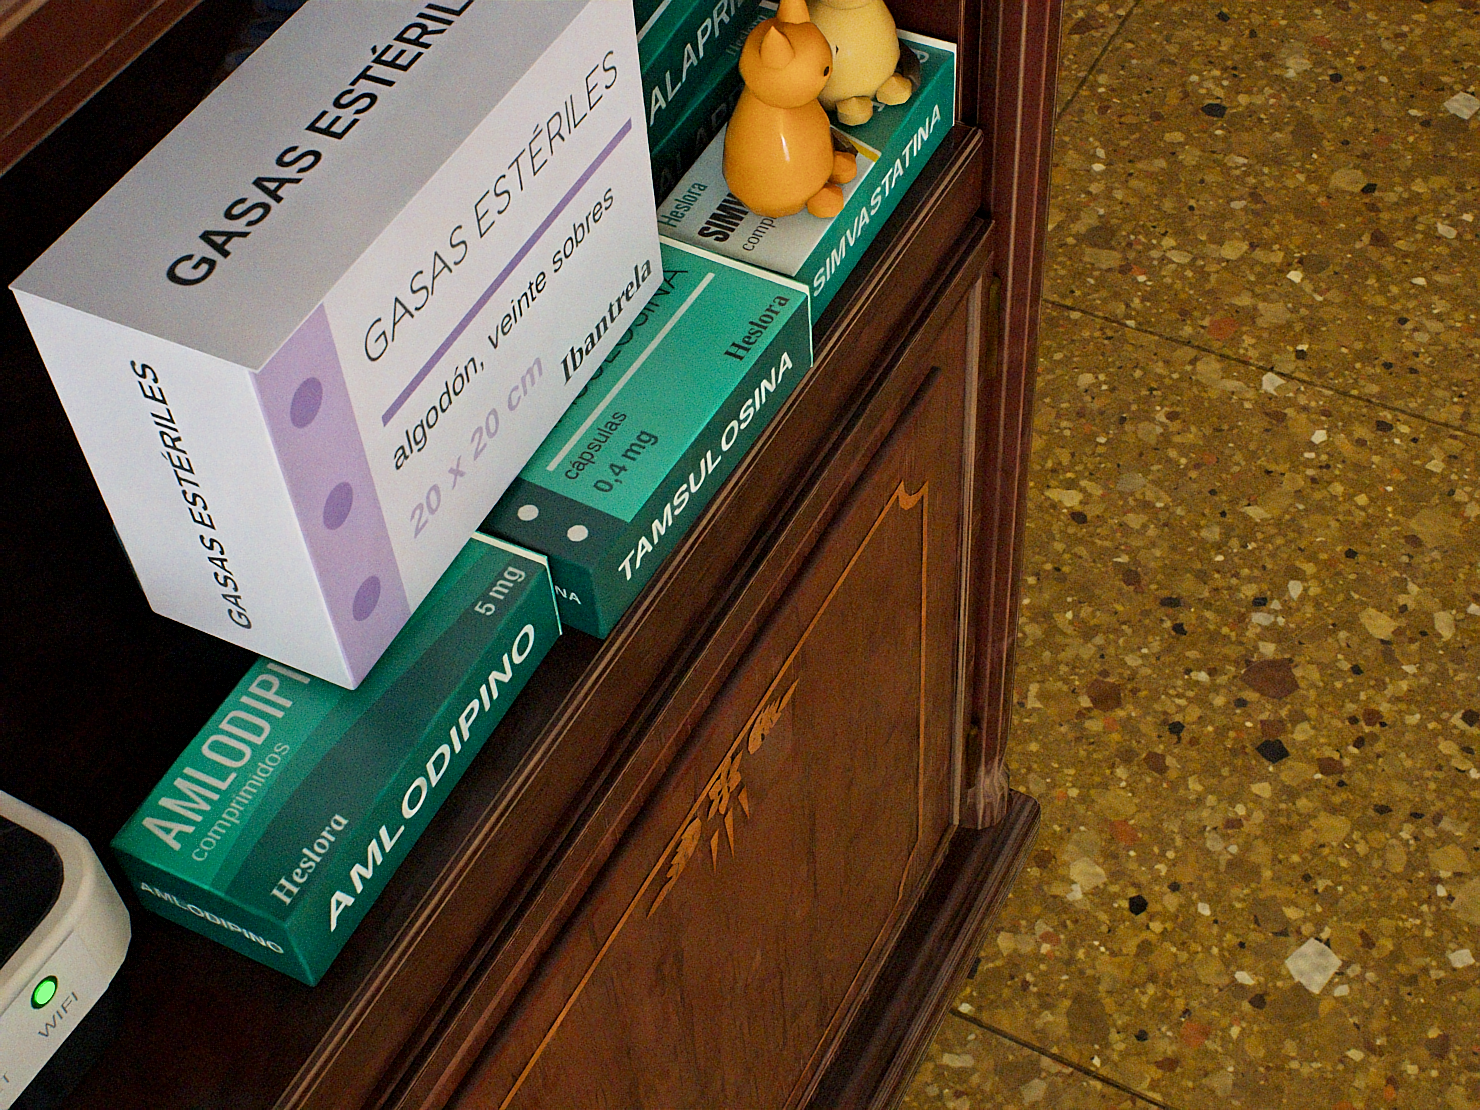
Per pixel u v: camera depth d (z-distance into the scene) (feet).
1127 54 3.986
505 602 1.300
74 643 1.393
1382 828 2.830
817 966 2.060
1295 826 2.840
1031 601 3.121
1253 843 2.826
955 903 2.482
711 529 1.447
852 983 2.219
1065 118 3.869
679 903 1.601
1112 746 2.942
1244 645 3.046
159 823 1.205
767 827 1.744
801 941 1.971
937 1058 2.643
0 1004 1.054
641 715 1.446
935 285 1.719
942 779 2.341
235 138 1.163
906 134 1.604
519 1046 1.396
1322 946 2.718
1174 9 4.073
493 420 1.304
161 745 1.334
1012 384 1.944
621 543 1.338
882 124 1.591
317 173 1.139
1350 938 2.724
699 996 1.732
